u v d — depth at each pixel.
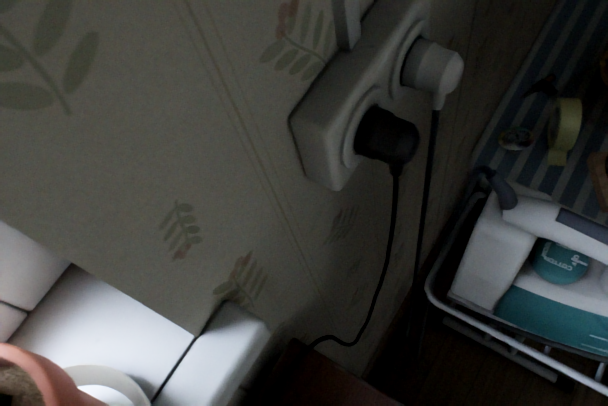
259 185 0.331
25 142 0.170
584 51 0.600
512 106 0.581
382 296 0.974
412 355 1.299
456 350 1.289
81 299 0.374
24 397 0.256
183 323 0.323
